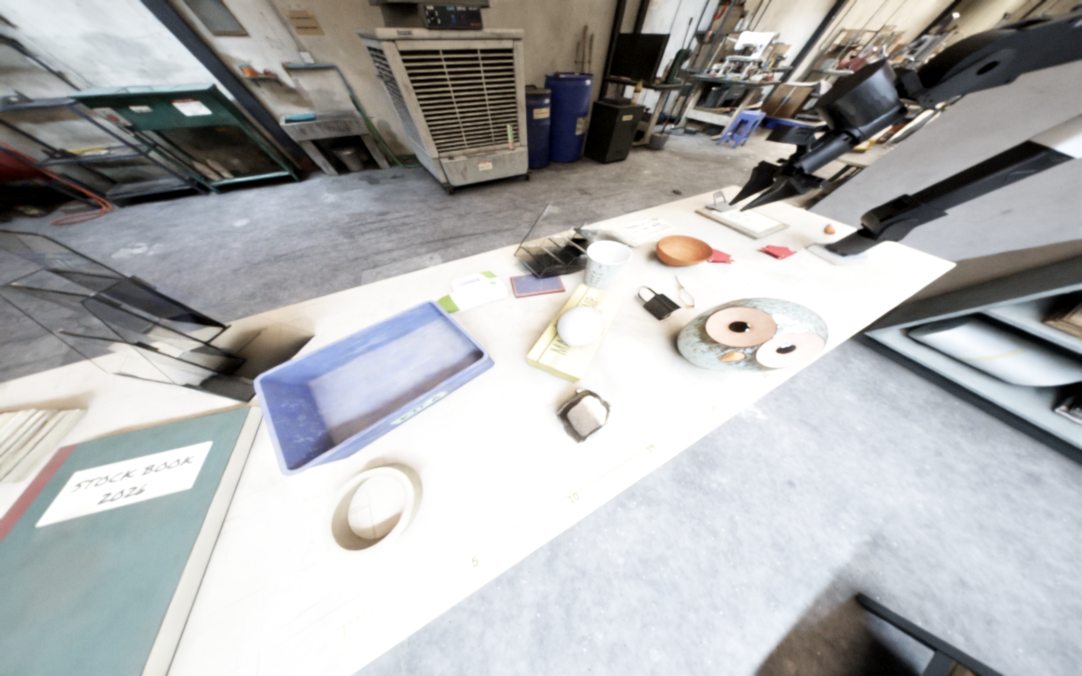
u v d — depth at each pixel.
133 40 1.837
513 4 2.506
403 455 0.288
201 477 0.257
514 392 0.339
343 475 0.275
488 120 2.129
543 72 3.131
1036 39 0.239
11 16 1.600
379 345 0.373
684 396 0.336
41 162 1.924
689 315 0.431
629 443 0.298
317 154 2.569
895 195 1.250
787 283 0.487
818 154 0.360
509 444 0.296
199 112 1.995
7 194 2.194
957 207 1.127
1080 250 0.962
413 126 2.127
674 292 0.469
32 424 0.283
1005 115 0.941
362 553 0.219
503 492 0.266
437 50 1.631
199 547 0.227
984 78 0.264
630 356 0.377
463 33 1.586
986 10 5.905
